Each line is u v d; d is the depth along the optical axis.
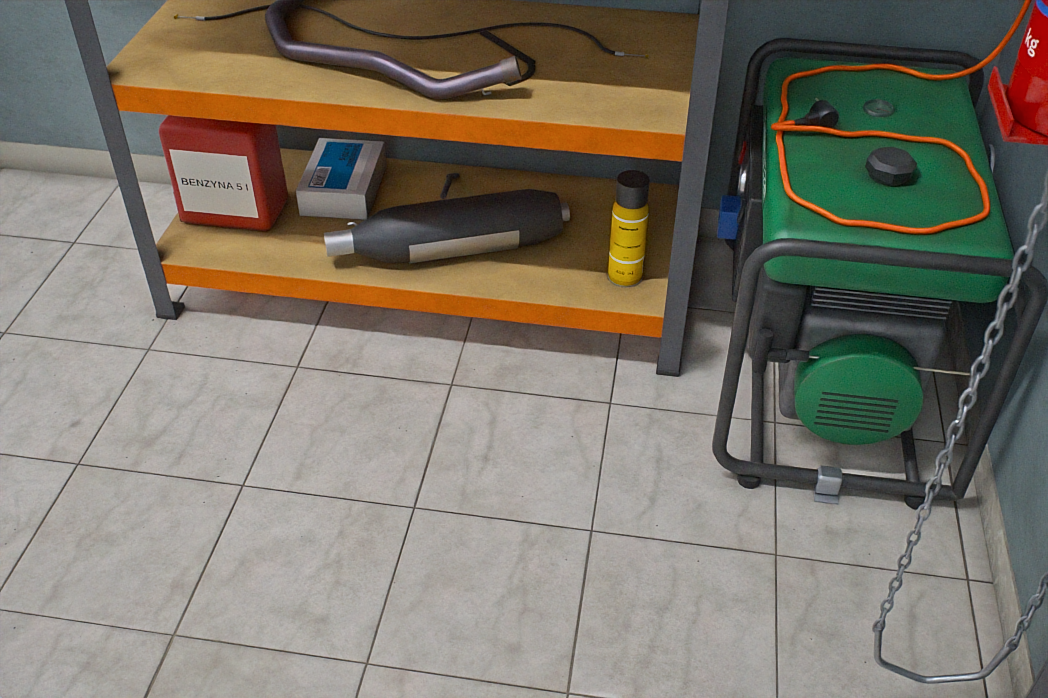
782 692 1.588
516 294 2.033
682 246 1.872
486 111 1.780
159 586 1.719
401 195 2.269
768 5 2.035
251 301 2.233
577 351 2.126
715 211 2.353
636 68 1.888
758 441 1.897
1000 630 1.666
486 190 2.284
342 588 1.718
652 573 1.741
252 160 2.054
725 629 1.666
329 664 1.618
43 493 1.857
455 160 2.376
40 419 1.985
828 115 1.757
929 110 1.828
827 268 1.593
